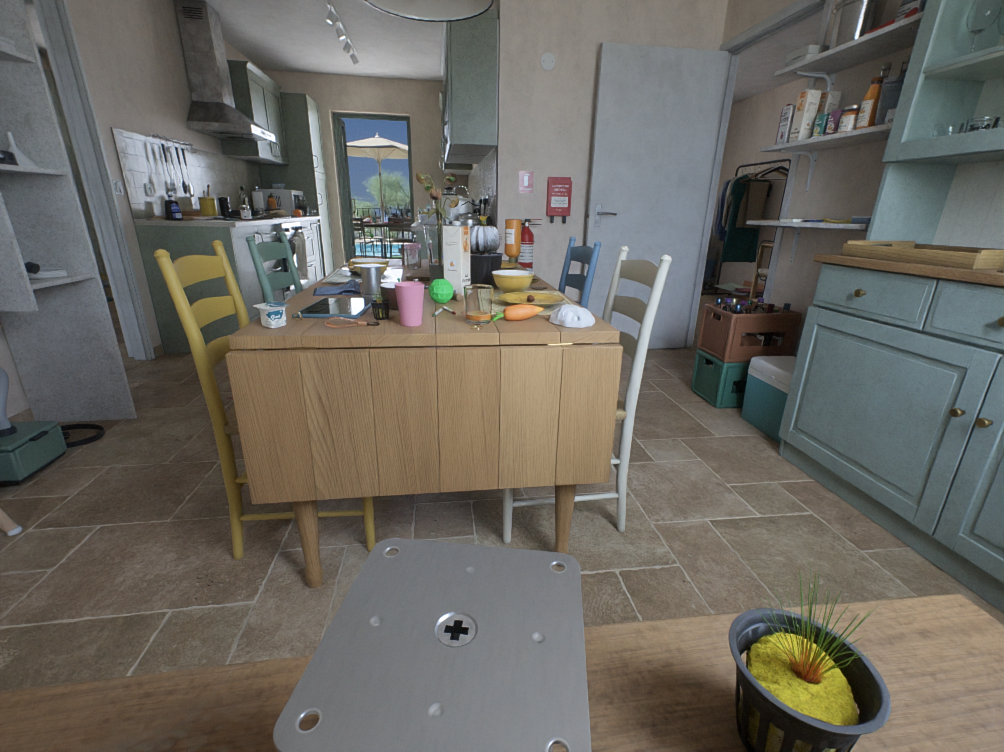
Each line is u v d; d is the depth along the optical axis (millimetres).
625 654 249
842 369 1813
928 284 1498
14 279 1820
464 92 3179
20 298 1844
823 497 1871
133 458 2050
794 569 1489
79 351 2280
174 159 3677
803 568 1494
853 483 1777
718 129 3383
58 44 2710
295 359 1058
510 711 117
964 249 1696
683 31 3213
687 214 3501
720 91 3261
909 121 1694
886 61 2105
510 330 1158
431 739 111
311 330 1118
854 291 1717
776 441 2312
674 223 3506
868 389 1708
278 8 3884
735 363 2600
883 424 1656
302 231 5011
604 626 265
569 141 3337
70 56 2733
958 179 1812
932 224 1880
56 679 1112
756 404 2444
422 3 1628
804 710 187
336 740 111
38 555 1491
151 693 226
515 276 1533
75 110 2814
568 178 3412
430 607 147
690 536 1626
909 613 280
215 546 1536
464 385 1133
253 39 4631
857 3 2021
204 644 1199
